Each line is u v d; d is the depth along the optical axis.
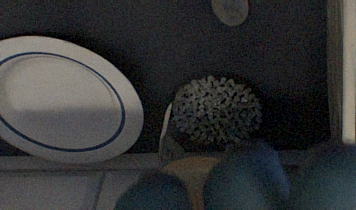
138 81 0.535
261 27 0.473
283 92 0.520
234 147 0.078
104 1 0.475
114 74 0.508
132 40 0.501
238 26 0.475
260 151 0.077
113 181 0.591
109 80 0.514
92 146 0.586
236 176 0.073
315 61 0.490
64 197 0.588
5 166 0.636
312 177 0.063
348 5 0.220
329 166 0.063
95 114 0.568
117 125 0.560
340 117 0.279
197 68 0.514
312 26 0.465
